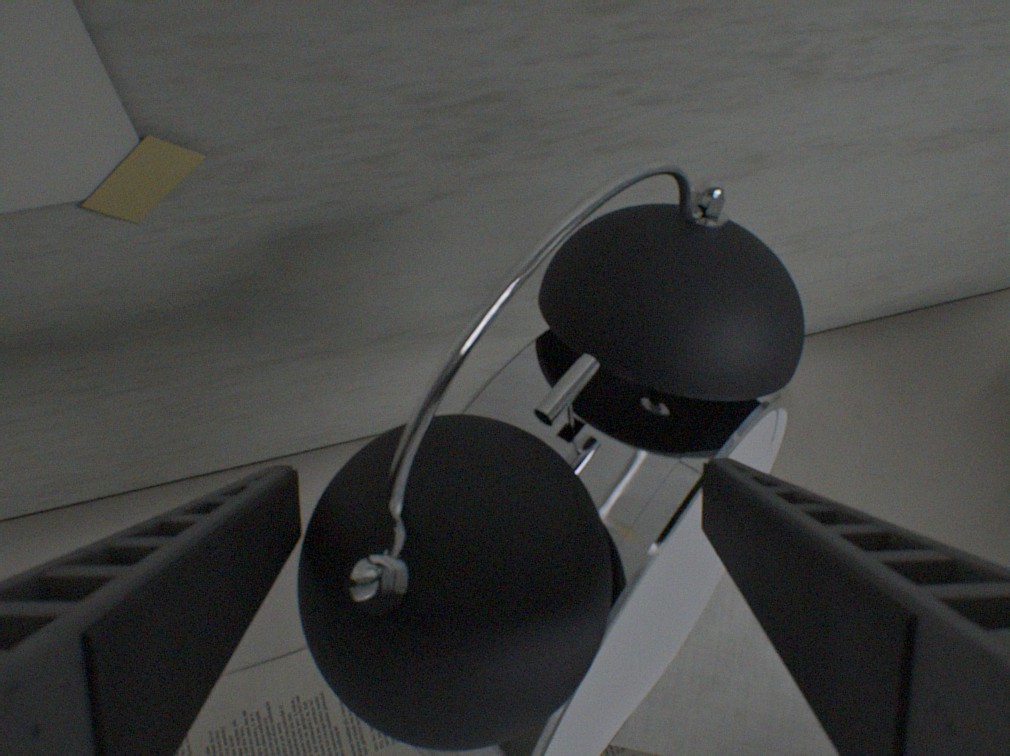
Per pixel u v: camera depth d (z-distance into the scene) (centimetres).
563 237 9.6
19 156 17.5
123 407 32.5
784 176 30.2
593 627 10.7
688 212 12.8
